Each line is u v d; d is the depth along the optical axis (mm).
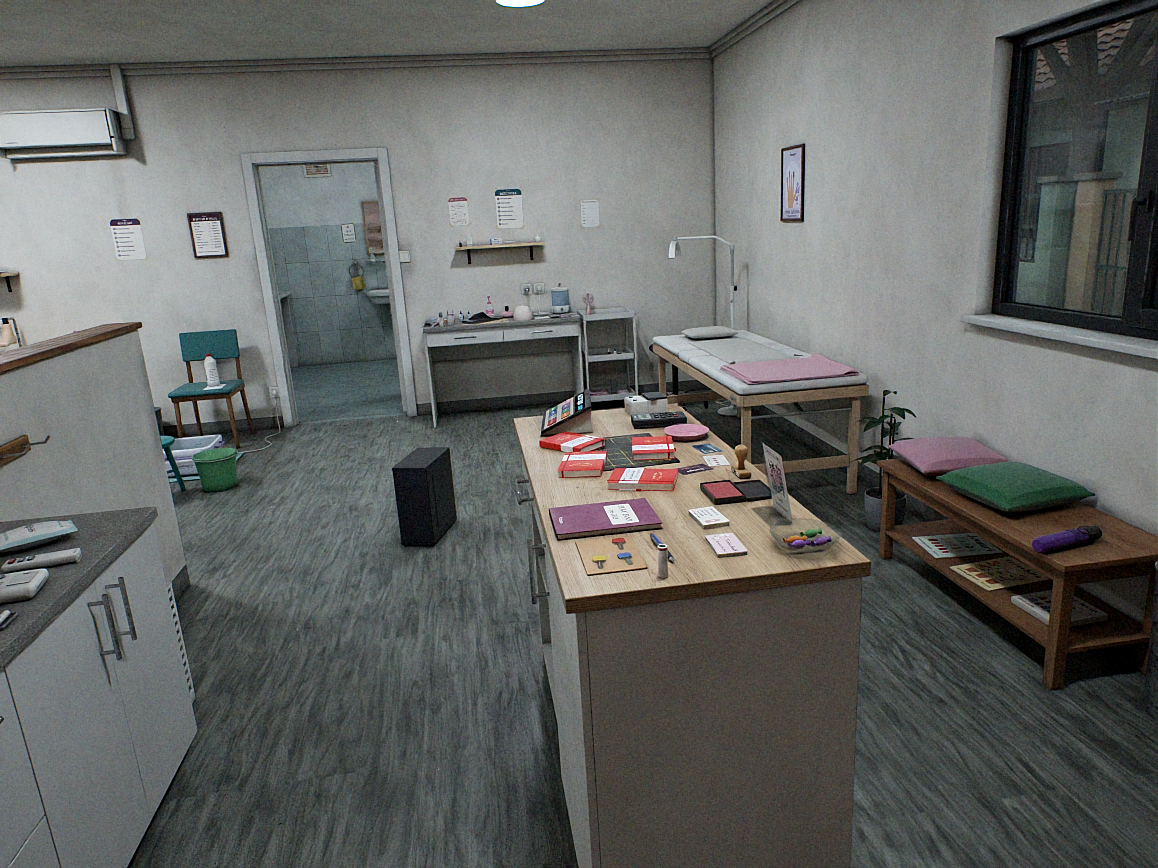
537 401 6716
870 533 3731
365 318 9365
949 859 1868
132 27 4661
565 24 5182
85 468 2746
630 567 1416
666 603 1365
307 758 2359
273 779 2277
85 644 1796
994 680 2547
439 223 6227
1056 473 2938
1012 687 2506
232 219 5987
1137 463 2572
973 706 2423
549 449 2189
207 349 6050
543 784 2194
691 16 5162
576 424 2323
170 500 3465
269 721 2550
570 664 1527
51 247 5845
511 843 1992
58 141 5500
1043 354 2947
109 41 4950
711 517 1611
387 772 2279
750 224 5770
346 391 7755
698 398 5828
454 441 5735
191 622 3239
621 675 1388
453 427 6135
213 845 2042
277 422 6424
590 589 1350
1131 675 2532
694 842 1506
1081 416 2791
